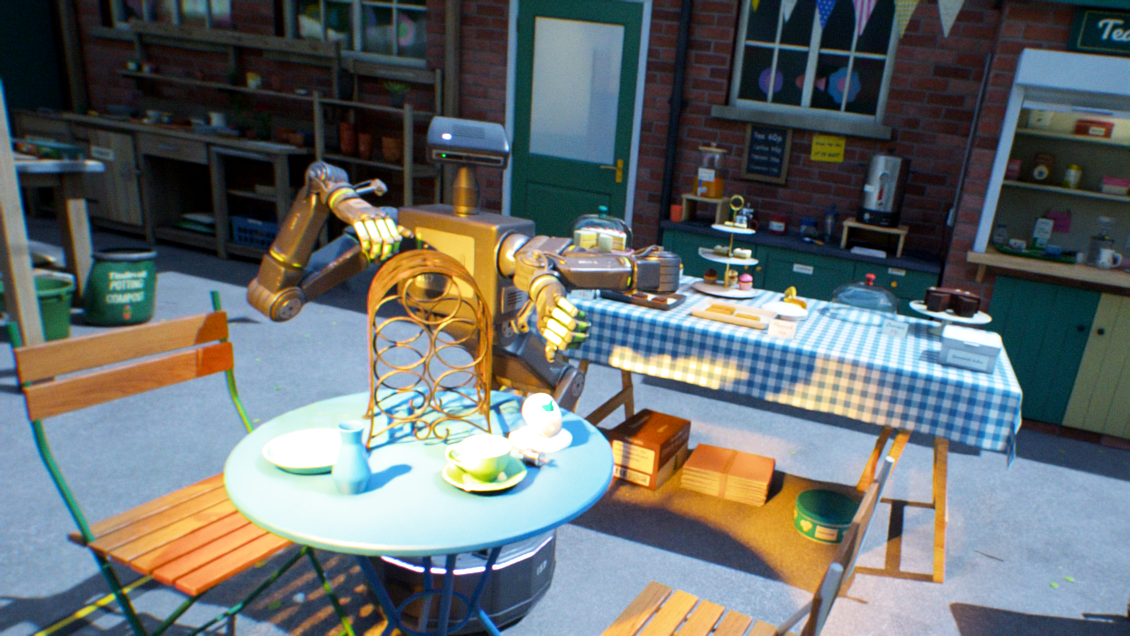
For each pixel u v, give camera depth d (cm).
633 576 228.8
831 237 433.8
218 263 524.1
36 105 589.9
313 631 188.1
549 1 478.3
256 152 500.8
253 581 203.5
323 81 541.0
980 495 318.3
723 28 453.1
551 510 120.0
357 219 145.9
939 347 251.8
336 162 545.1
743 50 461.8
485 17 493.1
